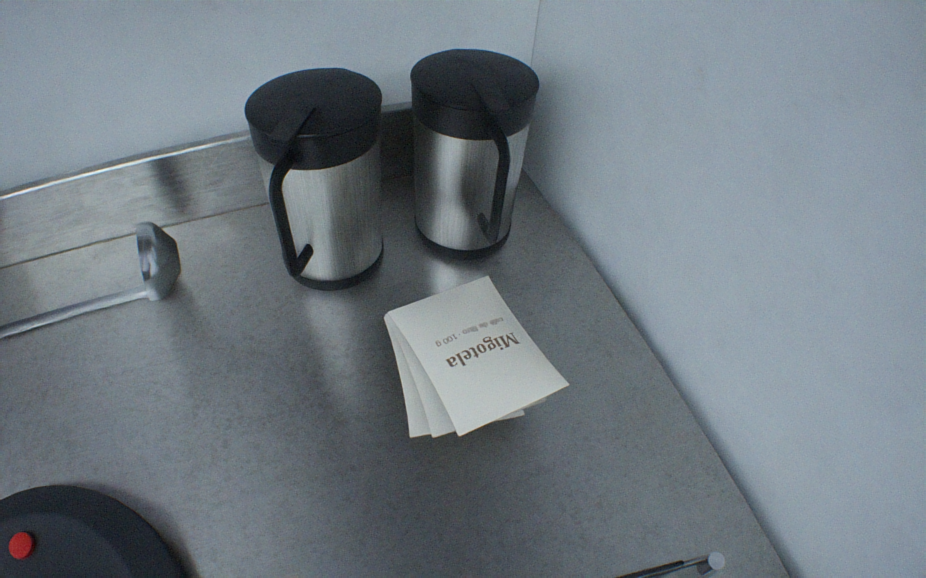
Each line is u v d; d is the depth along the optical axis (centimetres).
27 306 53.4
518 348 44.1
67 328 51.8
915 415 27.2
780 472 40.1
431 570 38.5
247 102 45.0
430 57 51.1
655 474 43.9
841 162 29.7
